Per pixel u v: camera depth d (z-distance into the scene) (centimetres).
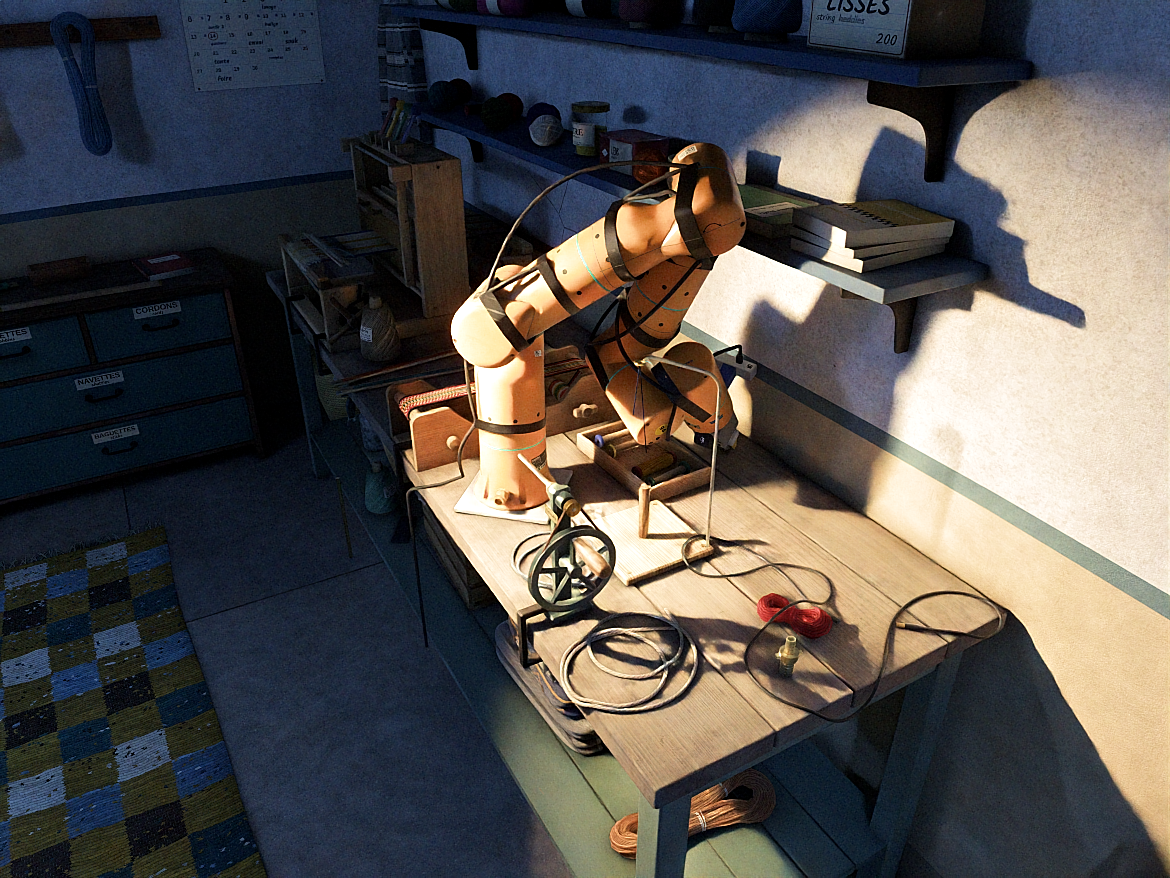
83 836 185.6
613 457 176.1
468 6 216.3
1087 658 125.9
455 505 163.0
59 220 300.3
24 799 193.7
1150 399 108.6
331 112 331.0
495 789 199.1
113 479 318.5
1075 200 110.8
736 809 167.3
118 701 220.9
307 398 303.1
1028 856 145.1
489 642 213.7
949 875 163.9
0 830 186.3
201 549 280.4
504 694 198.5
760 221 136.4
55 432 289.1
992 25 114.7
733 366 163.4
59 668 231.0
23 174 288.7
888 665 125.6
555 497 125.0
